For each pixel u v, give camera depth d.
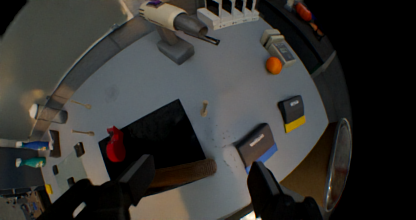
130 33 0.402
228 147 0.321
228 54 0.340
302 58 0.272
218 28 0.351
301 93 0.246
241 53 0.327
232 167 0.312
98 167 0.433
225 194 0.308
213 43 0.350
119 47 0.447
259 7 0.306
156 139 0.379
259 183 0.057
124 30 0.375
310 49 0.175
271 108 0.290
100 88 0.469
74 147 0.459
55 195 0.542
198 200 0.327
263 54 0.301
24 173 0.468
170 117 0.374
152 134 0.384
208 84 0.352
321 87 0.671
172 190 0.351
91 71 0.487
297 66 0.248
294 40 0.253
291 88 0.264
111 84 0.453
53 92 0.433
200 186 0.331
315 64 0.193
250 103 0.312
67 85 0.464
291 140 0.257
